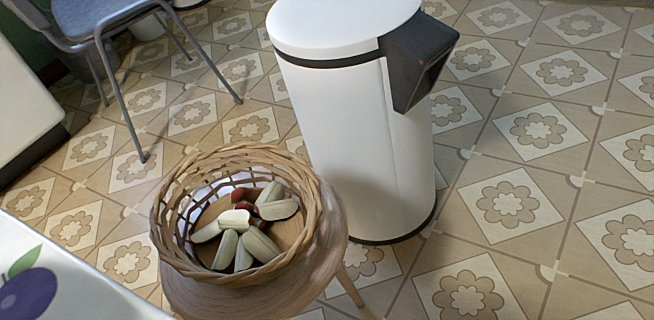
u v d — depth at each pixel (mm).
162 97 1884
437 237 1149
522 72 1523
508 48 1631
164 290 660
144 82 2004
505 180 1228
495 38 1689
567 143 1272
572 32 1620
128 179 1560
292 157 681
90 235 1409
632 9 1642
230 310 613
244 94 1772
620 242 1039
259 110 1678
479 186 1232
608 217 1088
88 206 1506
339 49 755
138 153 1577
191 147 1610
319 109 872
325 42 761
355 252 1169
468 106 1461
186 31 1454
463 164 1298
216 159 1536
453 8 1898
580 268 1016
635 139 1233
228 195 752
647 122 1265
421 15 776
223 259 640
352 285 973
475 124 1399
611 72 1435
